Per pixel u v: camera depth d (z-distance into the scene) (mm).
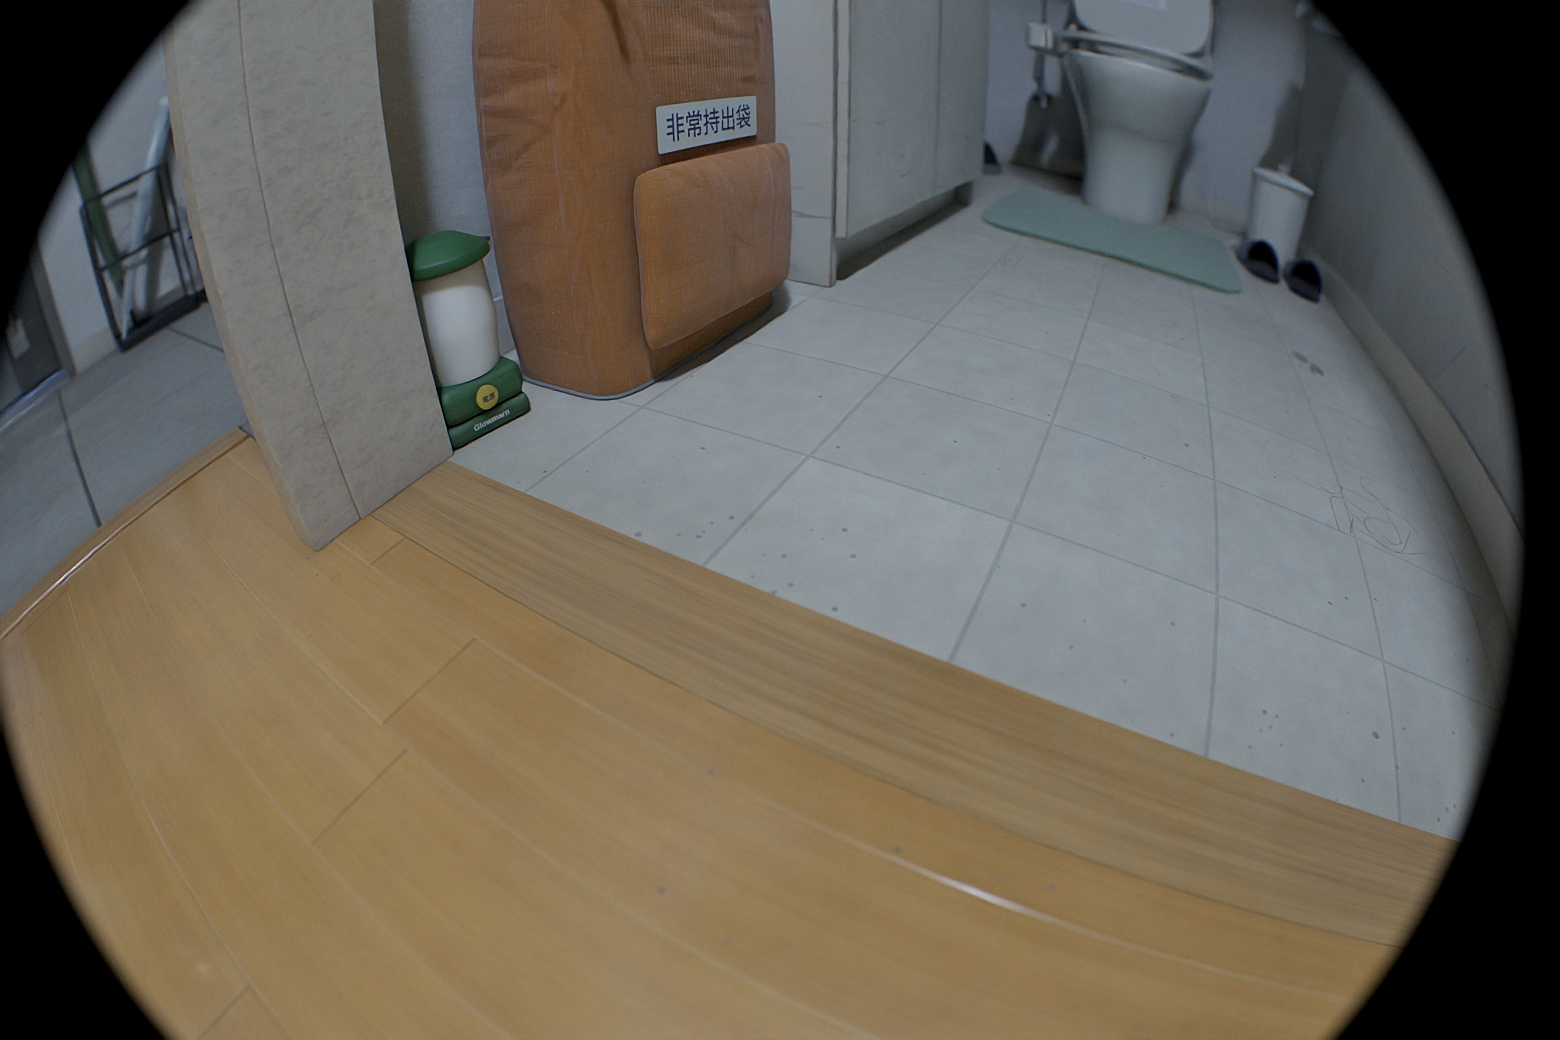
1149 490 459
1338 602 355
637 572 402
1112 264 947
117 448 585
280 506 466
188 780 267
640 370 570
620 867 260
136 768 265
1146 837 253
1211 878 230
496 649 355
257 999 184
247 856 240
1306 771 262
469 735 310
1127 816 263
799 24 594
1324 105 969
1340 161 905
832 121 652
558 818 277
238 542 431
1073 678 330
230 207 276
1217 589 374
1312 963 180
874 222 788
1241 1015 174
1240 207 1493
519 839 268
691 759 303
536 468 491
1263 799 255
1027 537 420
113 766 262
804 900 248
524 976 218
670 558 411
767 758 303
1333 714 286
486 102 431
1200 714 302
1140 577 387
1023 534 422
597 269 490
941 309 731
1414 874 192
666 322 534
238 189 276
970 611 371
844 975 221
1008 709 318
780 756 304
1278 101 1218
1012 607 372
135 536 441
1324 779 255
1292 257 1175
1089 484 465
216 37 210
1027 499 451
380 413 435
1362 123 744
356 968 209
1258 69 1196
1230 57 1229
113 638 344
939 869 255
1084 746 296
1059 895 238
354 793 278
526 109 418
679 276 518
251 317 320
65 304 817
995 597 379
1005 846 260
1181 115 1017
